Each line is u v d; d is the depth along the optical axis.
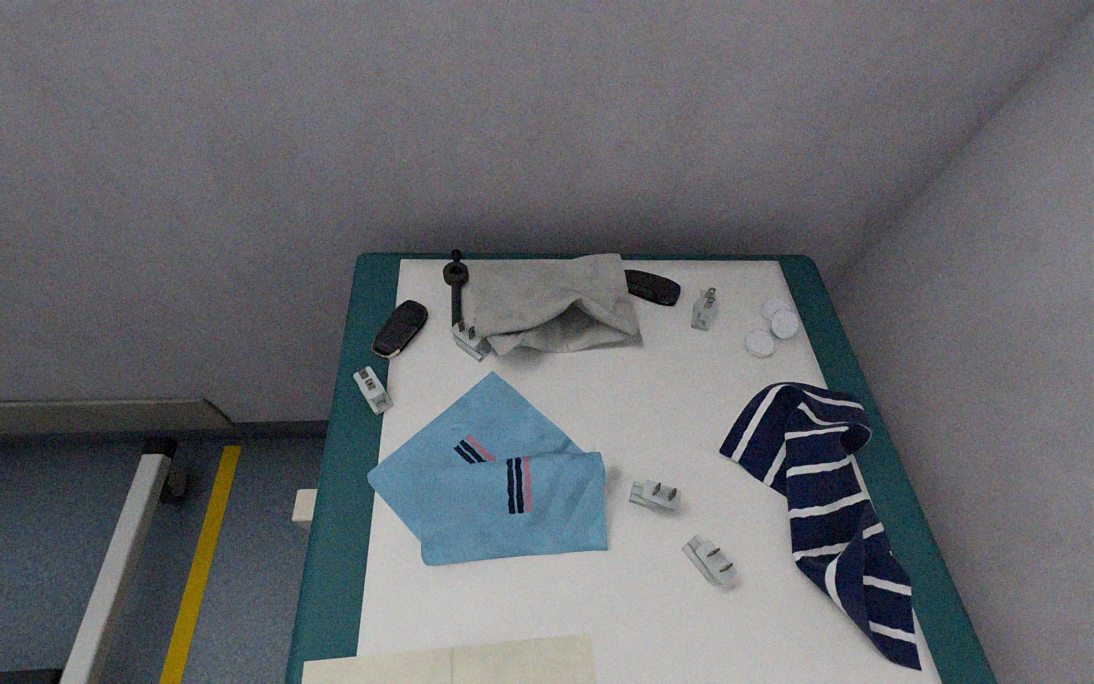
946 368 0.653
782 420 0.550
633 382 0.567
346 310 0.836
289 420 1.197
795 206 0.692
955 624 0.462
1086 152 0.496
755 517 0.499
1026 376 0.555
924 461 0.688
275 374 1.005
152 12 0.444
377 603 0.436
